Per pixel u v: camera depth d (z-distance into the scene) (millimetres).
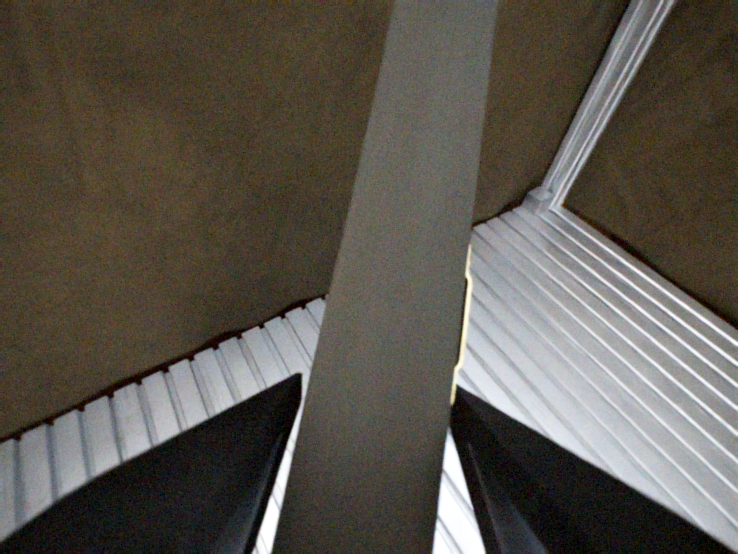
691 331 586
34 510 414
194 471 60
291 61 335
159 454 63
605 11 518
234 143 358
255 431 74
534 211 736
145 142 322
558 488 62
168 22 269
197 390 504
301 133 389
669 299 621
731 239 556
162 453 63
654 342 571
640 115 593
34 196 304
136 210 358
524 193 759
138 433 468
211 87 313
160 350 505
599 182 691
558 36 492
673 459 465
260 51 320
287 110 366
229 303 512
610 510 57
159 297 441
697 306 613
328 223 501
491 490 85
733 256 564
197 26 280
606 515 56
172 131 323
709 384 528
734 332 583
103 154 311
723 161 534
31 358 405
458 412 101
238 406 83
